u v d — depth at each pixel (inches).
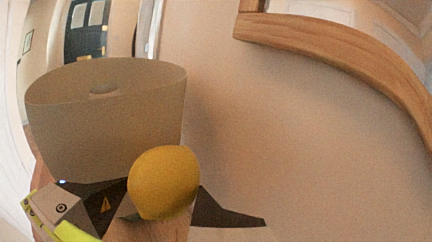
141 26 45.41
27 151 26.15
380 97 2.09
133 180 3.65
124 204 5.85
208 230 2.14
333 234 3.18
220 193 9.24
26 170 21.69
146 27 46.66
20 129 21.11
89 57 74.01
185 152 4.59
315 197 3.99
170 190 3.61
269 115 5.42
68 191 2.27
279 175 5.28
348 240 2.56
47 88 5.34
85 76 8.76
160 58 18.03
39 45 31.65
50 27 32.23
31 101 3.46
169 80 10.49
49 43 39.38
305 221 4.26
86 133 3.44
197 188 4.44
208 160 10.01
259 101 5.75
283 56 4.48
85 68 8.47
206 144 9.95
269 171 5.70
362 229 2.21
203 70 9.07
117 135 4.17
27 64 28.78
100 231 2.52
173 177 3.78
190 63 10.52
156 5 42.20
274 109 5.19
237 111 6.95
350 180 2.98
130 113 4.21
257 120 5.97
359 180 2.72
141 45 49.73
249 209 6.96
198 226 2.31
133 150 4.93
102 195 2.93
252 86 5.94
